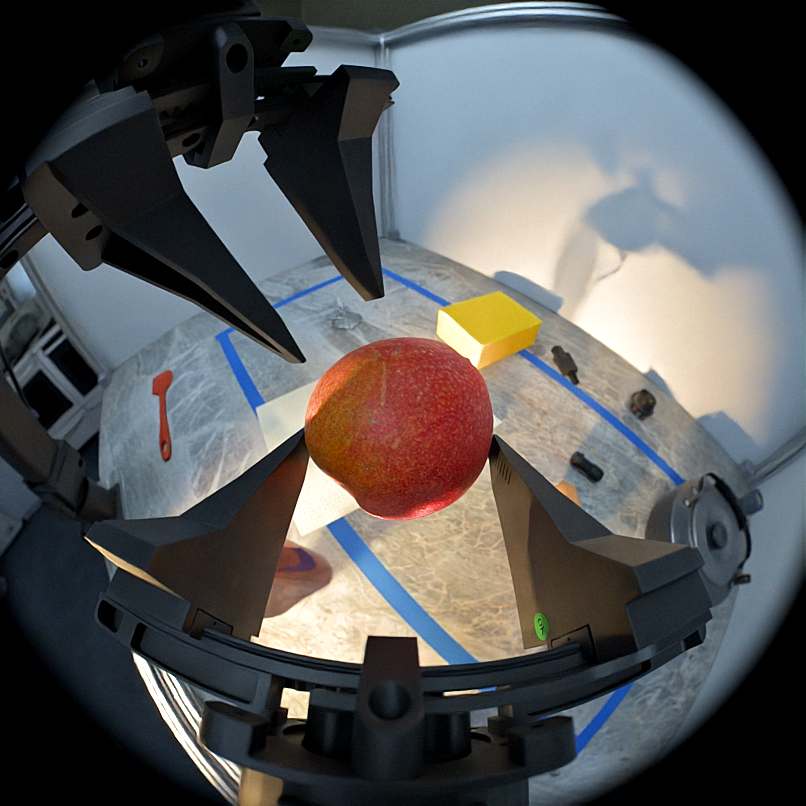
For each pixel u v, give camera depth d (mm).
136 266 55
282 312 543
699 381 327
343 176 67
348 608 232
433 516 294
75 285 293
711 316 261
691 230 222
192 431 361
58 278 250
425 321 509
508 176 428
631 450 331
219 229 483
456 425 81
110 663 468
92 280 322
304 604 232
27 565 555
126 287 396
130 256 53
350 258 88
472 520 289
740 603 127
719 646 109
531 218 456
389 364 84
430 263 673
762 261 135
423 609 231
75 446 1103
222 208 454
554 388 407
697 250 231
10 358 600
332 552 269
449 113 402
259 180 464
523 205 450
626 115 181
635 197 271
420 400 80
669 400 389
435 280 612
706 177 147
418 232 723
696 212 198
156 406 392
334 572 255
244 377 428
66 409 974
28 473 109
